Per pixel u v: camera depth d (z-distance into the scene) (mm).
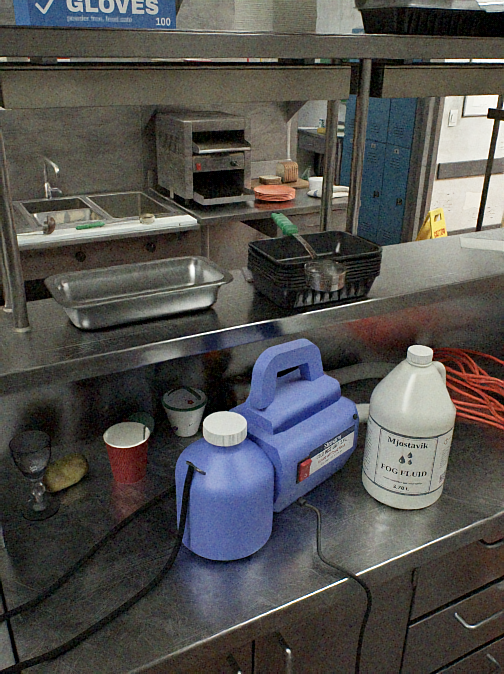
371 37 1174
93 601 991
